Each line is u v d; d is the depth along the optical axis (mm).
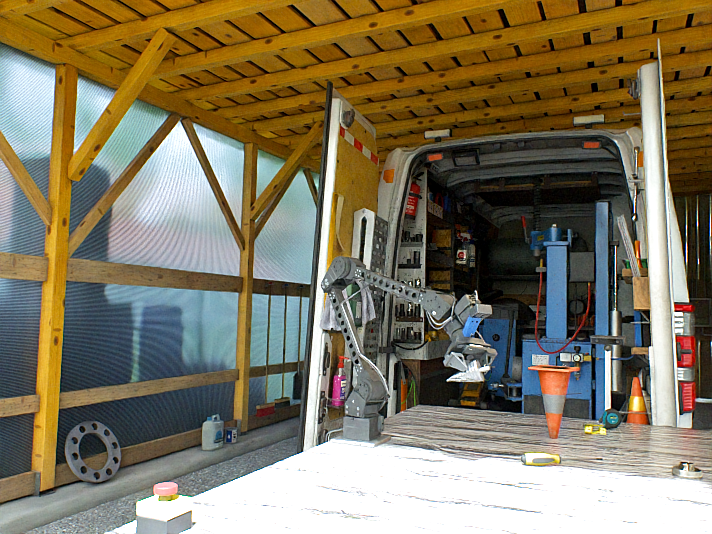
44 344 3927
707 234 10062
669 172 8414
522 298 7244
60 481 4041
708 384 9906
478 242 6535
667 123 6093
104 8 3749
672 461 1726
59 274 3977
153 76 4591
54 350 3942
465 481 1462
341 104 3311
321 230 3260
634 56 4615
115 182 4511
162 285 4933
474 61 4660
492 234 7240
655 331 2629
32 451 3903
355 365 1903
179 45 4292
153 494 4283
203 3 3686
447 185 5255
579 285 7119
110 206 4430
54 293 3942
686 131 6465
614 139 3606
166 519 1046
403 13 3787
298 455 1680
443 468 1580
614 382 3863
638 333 2880
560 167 4894
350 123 3352
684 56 4560
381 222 3632
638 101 5654
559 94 5428
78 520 3725
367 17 3883
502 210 6878
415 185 4312
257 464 5181
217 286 5595
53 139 4027
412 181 4351
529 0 3534
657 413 2596
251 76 4888
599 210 3966
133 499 4150
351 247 3532
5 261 3687
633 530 1154
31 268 3847
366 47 4376
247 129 5954
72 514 3819
